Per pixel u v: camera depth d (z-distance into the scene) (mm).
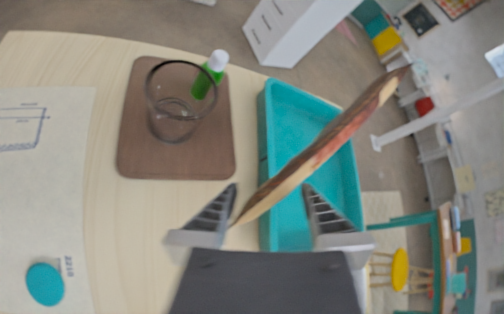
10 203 123
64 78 197
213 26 1526
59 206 160
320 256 71
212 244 90
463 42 2400
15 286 96
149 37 1181
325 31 1394
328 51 2511
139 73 256
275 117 360
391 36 3755
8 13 567
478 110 2317
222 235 109
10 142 137
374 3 3773
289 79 1767
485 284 1644
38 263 120
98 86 223
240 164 298
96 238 174
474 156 2412
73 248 155
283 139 352
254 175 304
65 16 864
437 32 2944
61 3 854
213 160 274
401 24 3617
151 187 226
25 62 162
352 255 83
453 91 2813
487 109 2129
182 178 245
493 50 1785
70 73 203
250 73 372
